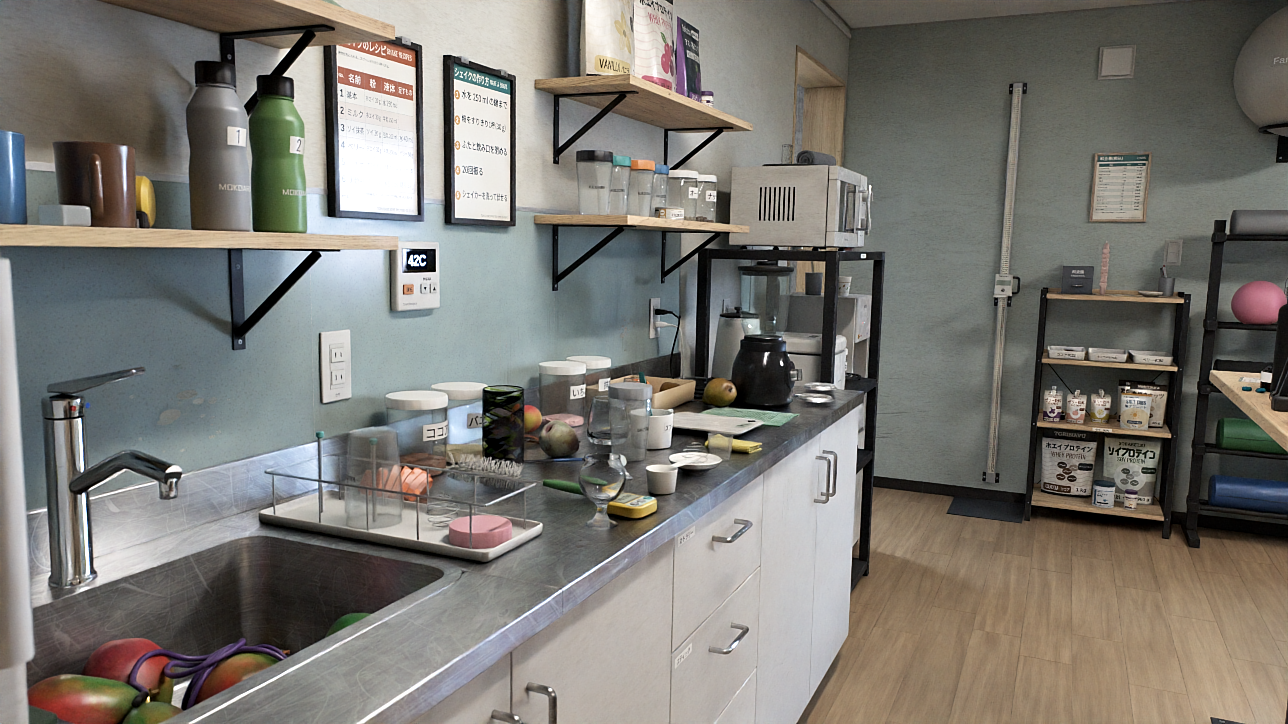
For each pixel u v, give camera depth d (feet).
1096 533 14.173
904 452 16.383
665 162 9.242
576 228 7.703
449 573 3.861
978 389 15.771
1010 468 15.699
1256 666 9.712
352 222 5.310
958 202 15.586
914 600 11.282
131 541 4.143
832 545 8.500
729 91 10.800
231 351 4.606
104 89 3.927
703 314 9.931
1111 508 14.356
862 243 11.134
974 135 15.377
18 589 1.480
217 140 3.921
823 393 8.946
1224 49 13.880
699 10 9.799
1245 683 9.319
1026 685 9.142
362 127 5.285
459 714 3.197
